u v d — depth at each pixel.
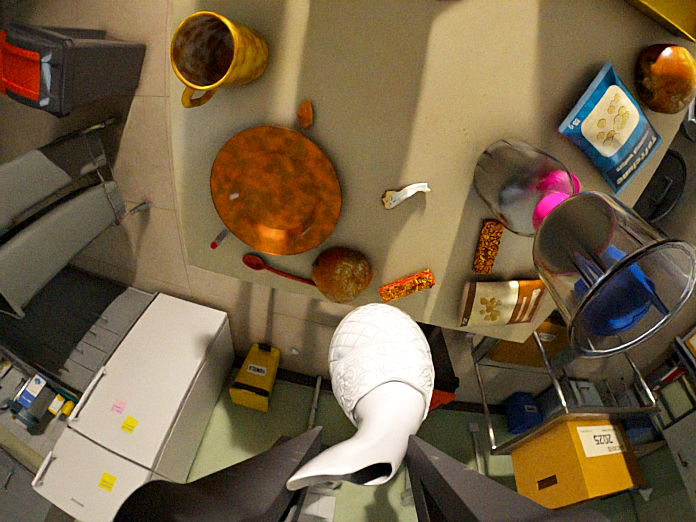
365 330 0.152
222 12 0.238
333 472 0.050
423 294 0.495
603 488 0.524
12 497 0.614
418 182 0.366
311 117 0.316
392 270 0.468
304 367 2.089
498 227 0.377
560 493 0.611
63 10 0.587
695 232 0.932
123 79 0.764
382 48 0.262
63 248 0.810
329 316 1.666
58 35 0.405
